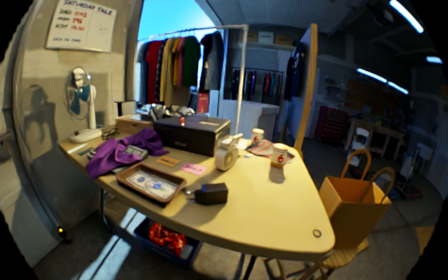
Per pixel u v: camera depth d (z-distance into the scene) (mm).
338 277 461
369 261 453
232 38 3608
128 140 521
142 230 722
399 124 2295
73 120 664
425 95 1221
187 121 620
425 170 1173
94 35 618
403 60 1764
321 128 3223
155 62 1173
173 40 1057
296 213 285
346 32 2490
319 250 182
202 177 411
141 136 574
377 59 2354
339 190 447
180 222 250
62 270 246
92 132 584
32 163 360
